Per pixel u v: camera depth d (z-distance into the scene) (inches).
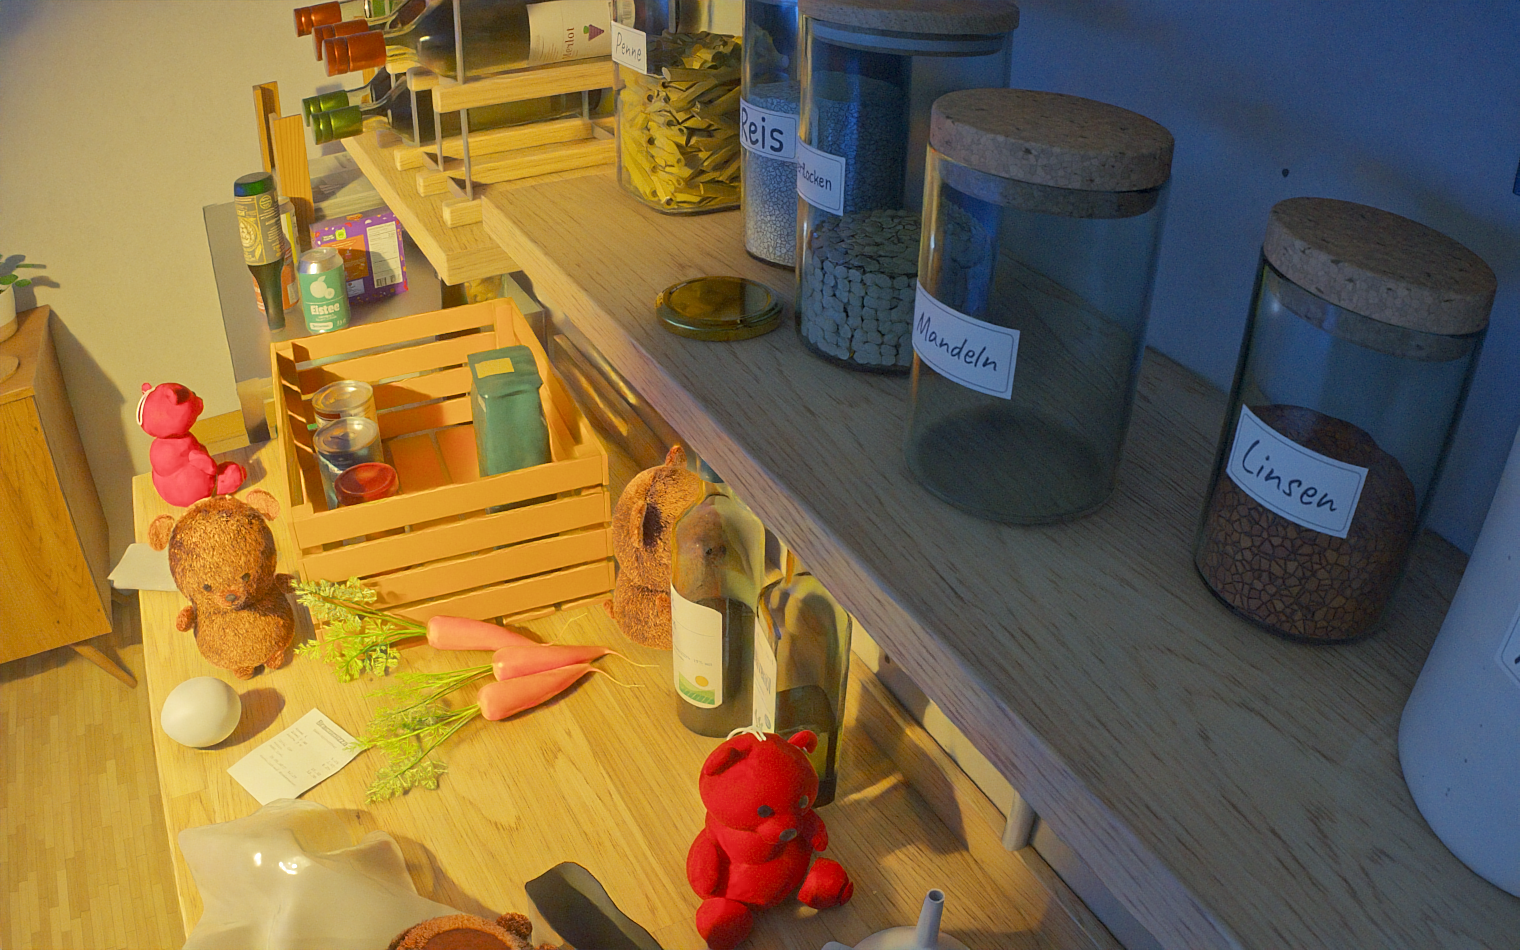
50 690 89.50
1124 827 12.30
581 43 35.25
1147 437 19.71
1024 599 15.86
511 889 32.96
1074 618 15.49
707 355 22.20
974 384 16.31
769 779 29.43
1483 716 10.74
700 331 22.59
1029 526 17.37
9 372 72.41
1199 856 11.83
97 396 90.78
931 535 17.18
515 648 40.15
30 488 75.31
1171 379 21.66
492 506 40.37
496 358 42.46
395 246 62.10
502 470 41.93
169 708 35.99
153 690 39.69
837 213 19.99
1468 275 12.15
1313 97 17.18
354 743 37.49
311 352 50.35
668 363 21.92
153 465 48.67
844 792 36.40
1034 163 14.19
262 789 35.78
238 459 53.81
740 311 23.04
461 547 40.76
